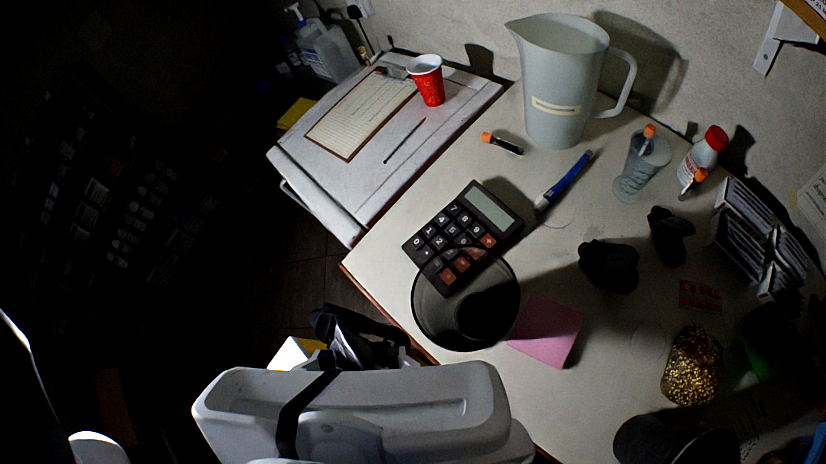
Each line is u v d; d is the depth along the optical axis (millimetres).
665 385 230
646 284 303
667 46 274
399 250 419
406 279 397
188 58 1287
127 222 1237
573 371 290
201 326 1598
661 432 159
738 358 207
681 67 281
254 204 1740
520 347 312
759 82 167
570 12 363
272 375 158
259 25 1481
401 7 636
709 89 262
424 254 388
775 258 216
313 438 109
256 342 1428
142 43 917
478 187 403
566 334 303
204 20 1197
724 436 94
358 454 109
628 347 280
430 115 607
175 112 1441
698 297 268
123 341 1410
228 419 99
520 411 287
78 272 893
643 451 159
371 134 626
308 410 131
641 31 292
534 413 282
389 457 114
